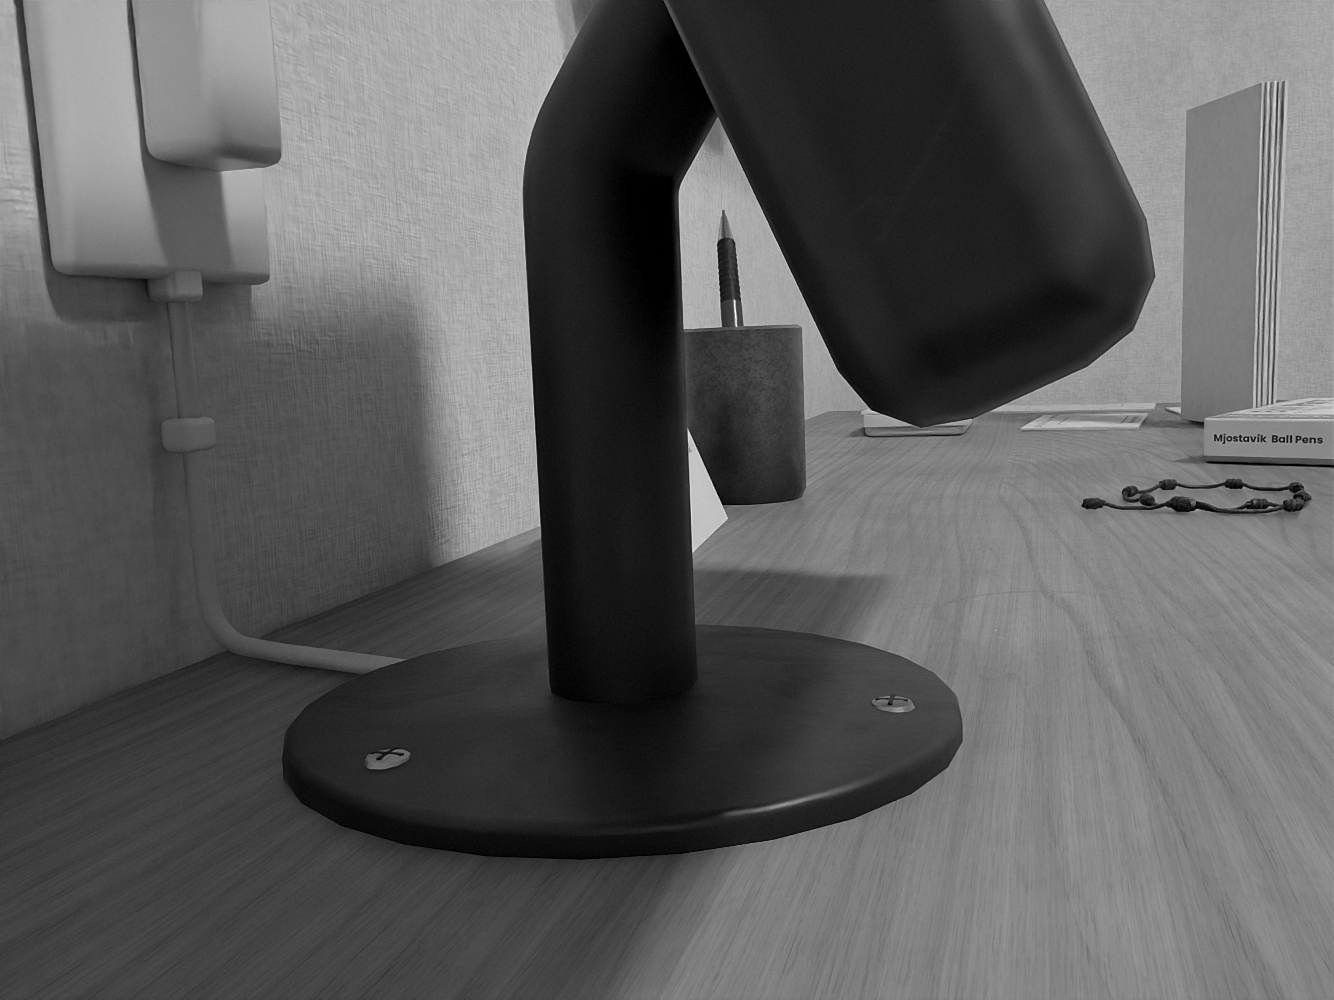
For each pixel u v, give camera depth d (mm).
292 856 179
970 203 77
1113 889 158
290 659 286
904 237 78
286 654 287
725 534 458
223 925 158
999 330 78
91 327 272
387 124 395
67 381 265
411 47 410
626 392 213
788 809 178
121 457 281
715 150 793
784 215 82
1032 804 187
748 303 882
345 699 238
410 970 145
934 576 363
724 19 80
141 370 287
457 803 182
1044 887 159
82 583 269
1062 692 243
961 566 377
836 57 78
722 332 526
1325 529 415
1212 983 135
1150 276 79
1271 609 305
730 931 151
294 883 170
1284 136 753
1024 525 449
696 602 341
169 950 152
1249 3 1328
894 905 156
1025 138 76
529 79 505
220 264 300
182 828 192
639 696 220
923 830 179
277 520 338
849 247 80
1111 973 137
